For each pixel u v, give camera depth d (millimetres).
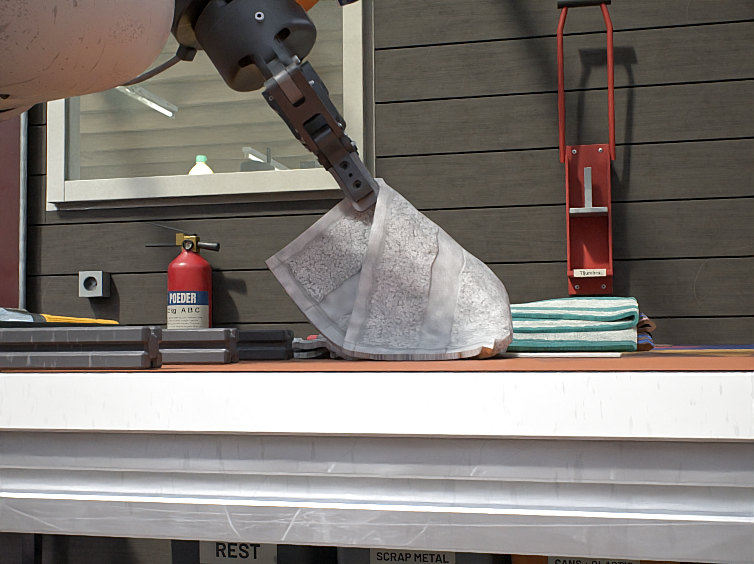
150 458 444
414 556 1920
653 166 2258
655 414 381
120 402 438
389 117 2402
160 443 443
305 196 2439
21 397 451
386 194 655
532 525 401
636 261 2255
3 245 2578
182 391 431
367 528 418
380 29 2419
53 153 2564
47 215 2594
